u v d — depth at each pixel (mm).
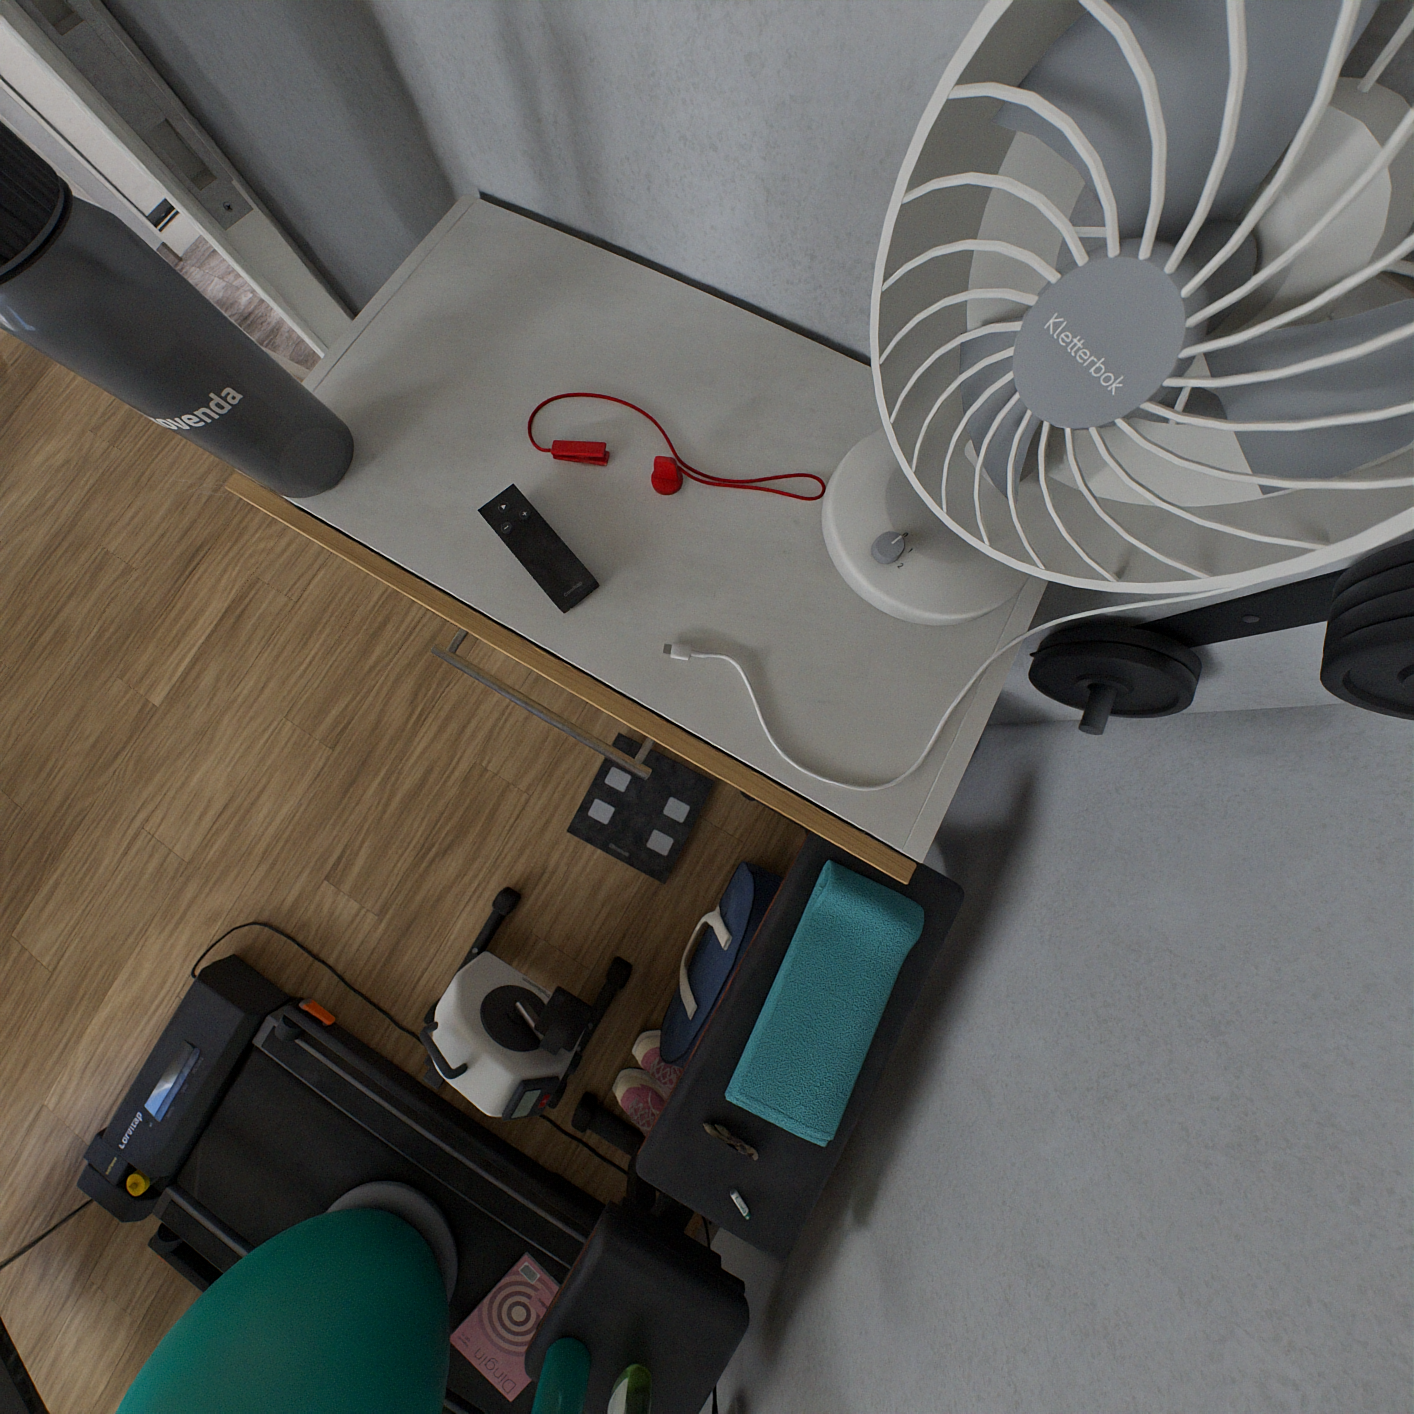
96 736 1144
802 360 366
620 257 387
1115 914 524
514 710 1143
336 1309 612
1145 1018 438
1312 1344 233
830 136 252
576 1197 888
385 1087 912
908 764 309
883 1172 622
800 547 337
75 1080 997
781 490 345
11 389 1348
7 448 1308
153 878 1080
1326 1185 271
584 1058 1004
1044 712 792
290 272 375
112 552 1236
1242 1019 367
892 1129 651
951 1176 530
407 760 1124
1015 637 323
